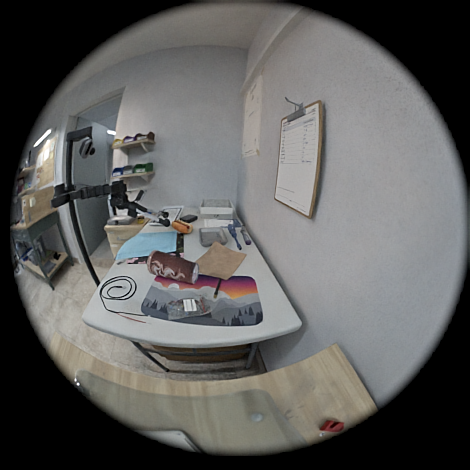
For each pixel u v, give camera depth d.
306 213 0.344
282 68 0.330
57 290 0.544
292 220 0.446
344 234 0.245
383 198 0.151
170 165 1.073
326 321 0.261
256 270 0.498
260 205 0.724
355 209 0.215
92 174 1.339
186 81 0.767
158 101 0.796
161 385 0.095
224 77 0.819
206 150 1.094
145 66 0.534
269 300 0.370
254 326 0.289
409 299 0.083
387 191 0.141
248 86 0.768
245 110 0.913
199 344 0.237
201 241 0.637
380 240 0.160
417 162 0.072
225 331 0.272
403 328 0.072
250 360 0.511
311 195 0.320
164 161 1.046
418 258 0.084
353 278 0.212
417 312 0.058
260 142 0.677
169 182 1.126
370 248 0.181
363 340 0.142
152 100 0.773
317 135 0.265
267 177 0.625
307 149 0.313
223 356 0.584
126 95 0.647
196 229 0.783
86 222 1.290
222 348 0.553
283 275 0.498
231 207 0.999
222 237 0.705
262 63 0.455
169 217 0.926
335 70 0.137
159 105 0.818
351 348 0.161
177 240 0.638
